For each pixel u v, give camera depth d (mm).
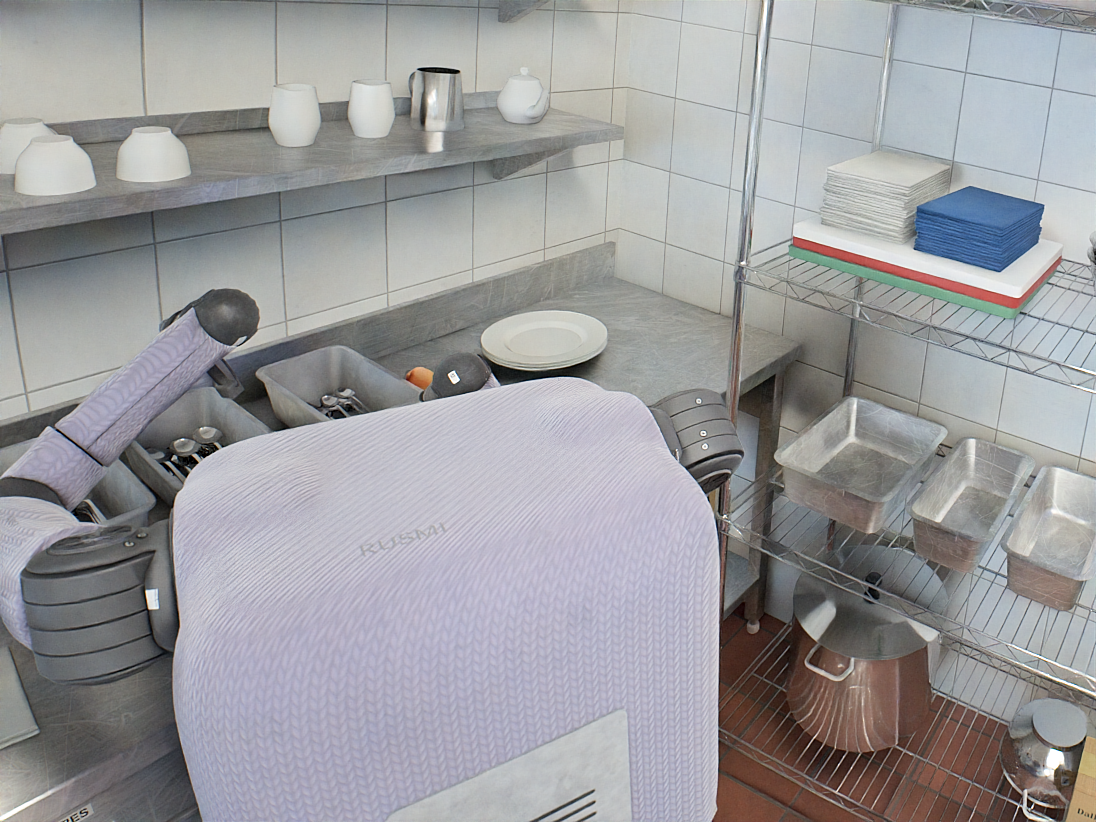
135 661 482
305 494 582
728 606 1878
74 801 619
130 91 1080
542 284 1905
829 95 1847
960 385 1805
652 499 667
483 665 543
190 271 1198
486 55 1668
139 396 749
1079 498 1607
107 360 1095
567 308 1900
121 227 1095
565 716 594
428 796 519
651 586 640
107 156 998
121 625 480
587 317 1794
